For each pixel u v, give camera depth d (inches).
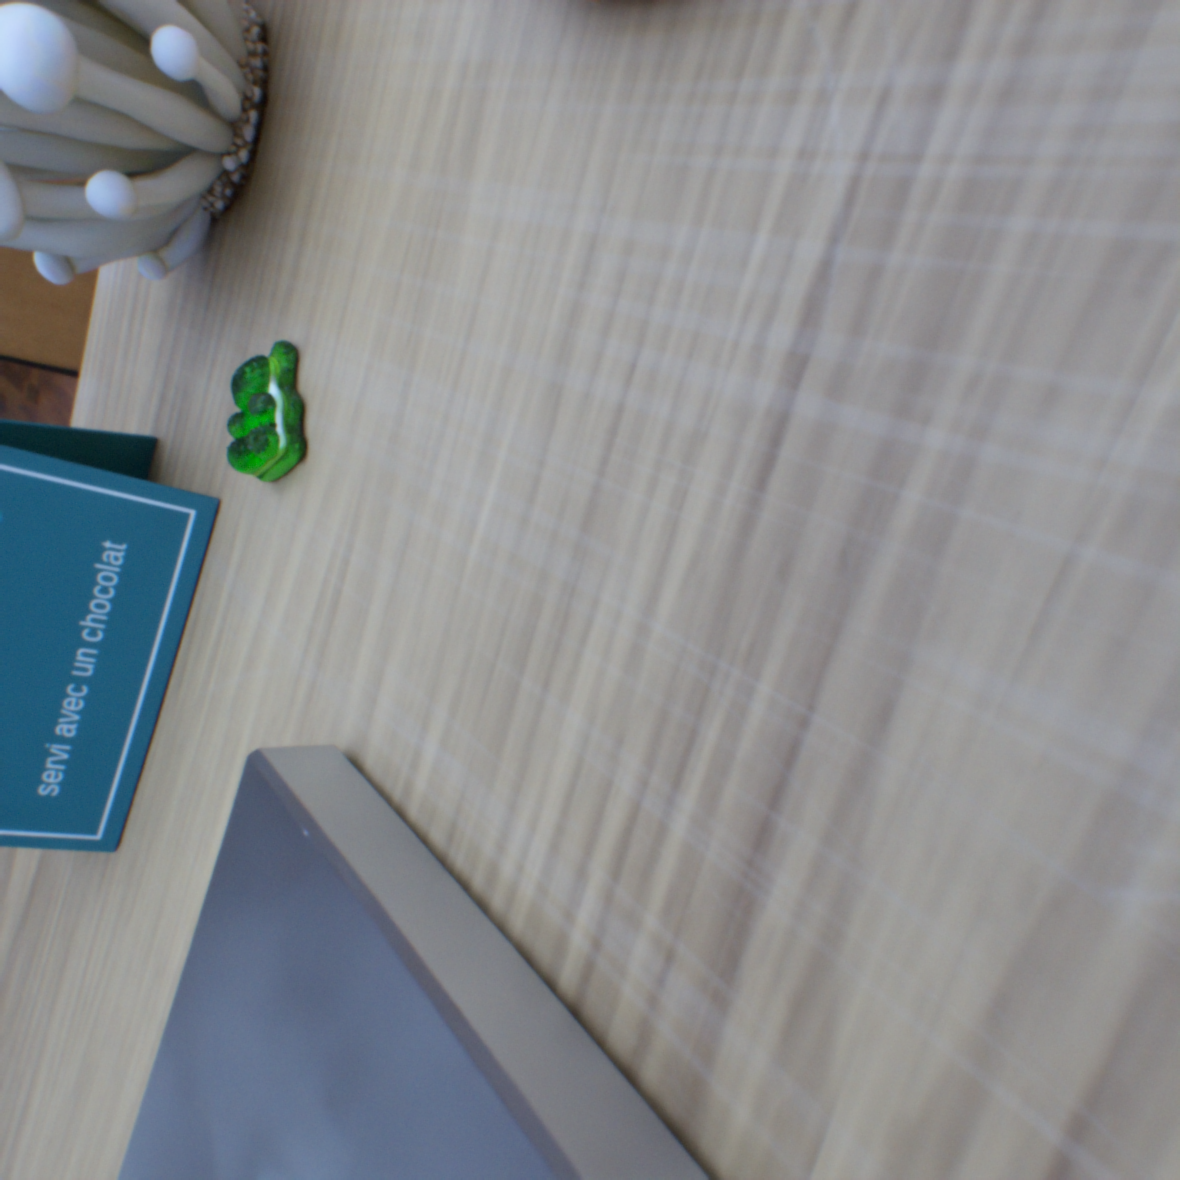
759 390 4.64
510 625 5.87
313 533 7.81
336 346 7.79
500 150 6.37
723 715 4.62
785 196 4.65
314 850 5.87
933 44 4.17
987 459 3.81
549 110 6.03
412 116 7.20
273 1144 5.83
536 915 5.46
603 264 5.54
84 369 12.37
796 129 4.64
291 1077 5.77
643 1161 4.31
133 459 10.28
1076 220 3.67
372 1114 5.15
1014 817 3.62
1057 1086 3.47
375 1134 5.11
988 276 3.89
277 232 8.71
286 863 6.10
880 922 3.97
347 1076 5.36
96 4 8.43
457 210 6.68
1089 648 3.49
